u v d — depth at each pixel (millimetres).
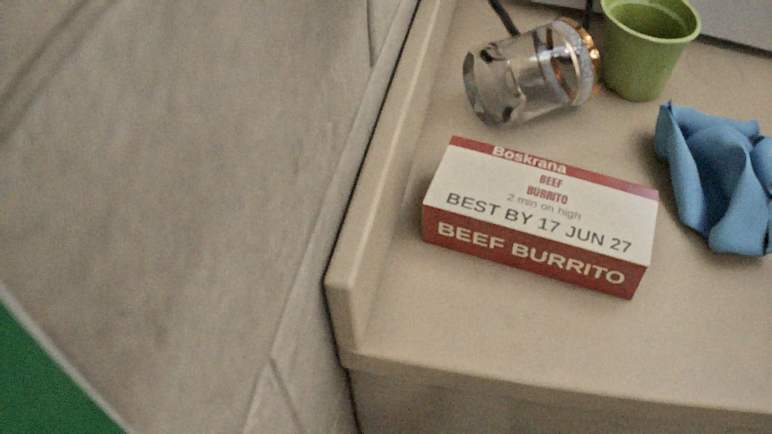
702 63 611
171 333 199
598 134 548
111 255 159
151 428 191
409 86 471
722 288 447
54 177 130
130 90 155
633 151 535
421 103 522
